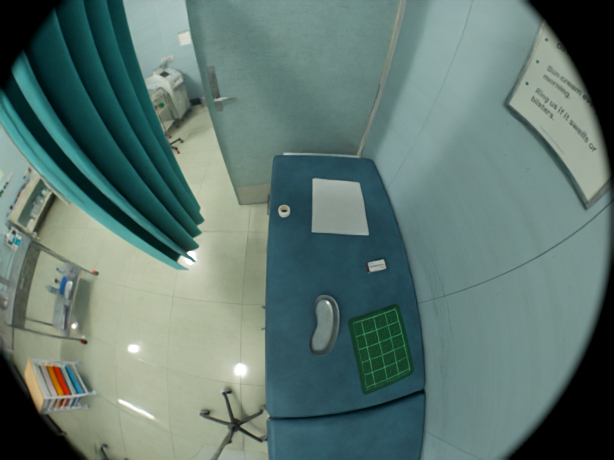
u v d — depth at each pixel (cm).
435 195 54.6
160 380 81.6
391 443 28.0
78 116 24.5
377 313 57.0
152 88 190.6
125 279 120.5
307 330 54.6
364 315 56.8
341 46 62.8
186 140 226.3
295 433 34.1
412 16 37.0
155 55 187.0
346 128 108.2
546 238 14.0
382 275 64.8
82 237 136.9
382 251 70.2
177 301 117.5
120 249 135.2
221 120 92.2
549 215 13.3
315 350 50.4
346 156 109.9
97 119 29.8
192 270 131.8
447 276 47.0
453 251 45.4
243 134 103.6
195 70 235.5
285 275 64.7
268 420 41.0
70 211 156.6
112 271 122.3
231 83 74.6
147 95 52.8
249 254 141.6
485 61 19.7
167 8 119.8
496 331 23.1
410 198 70.6
